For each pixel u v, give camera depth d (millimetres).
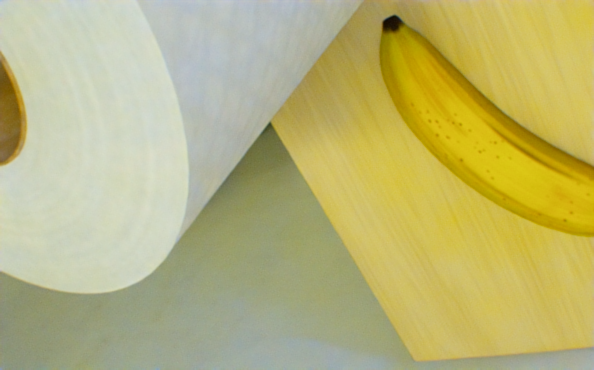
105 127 148
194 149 145
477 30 358
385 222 459
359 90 409
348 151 437
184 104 138
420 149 416
